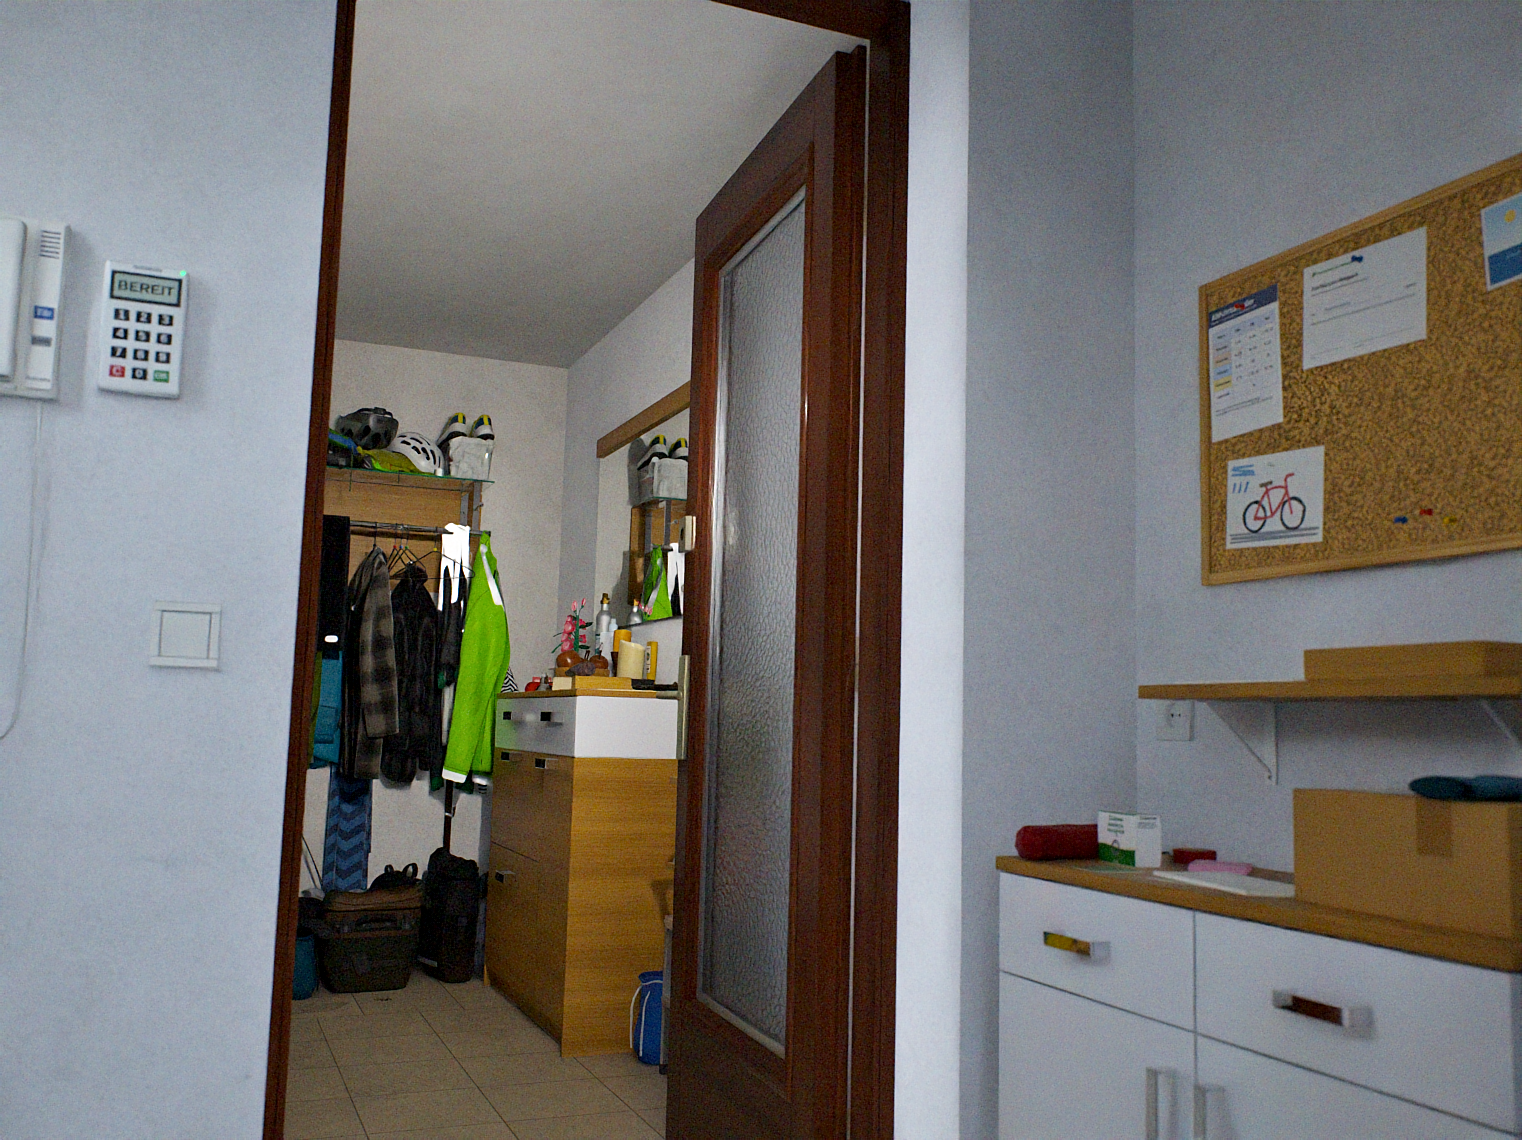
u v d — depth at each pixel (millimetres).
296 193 1801
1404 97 1826
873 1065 2224
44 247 1648
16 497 1638
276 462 1759
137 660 1672
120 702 1661
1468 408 1684
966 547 2154
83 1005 1614
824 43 3082
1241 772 2019
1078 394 2268
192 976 1663
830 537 2458
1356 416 1847
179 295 1708
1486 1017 1272
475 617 5367
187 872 1672
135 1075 1629
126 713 1662
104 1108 1612
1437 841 1383
